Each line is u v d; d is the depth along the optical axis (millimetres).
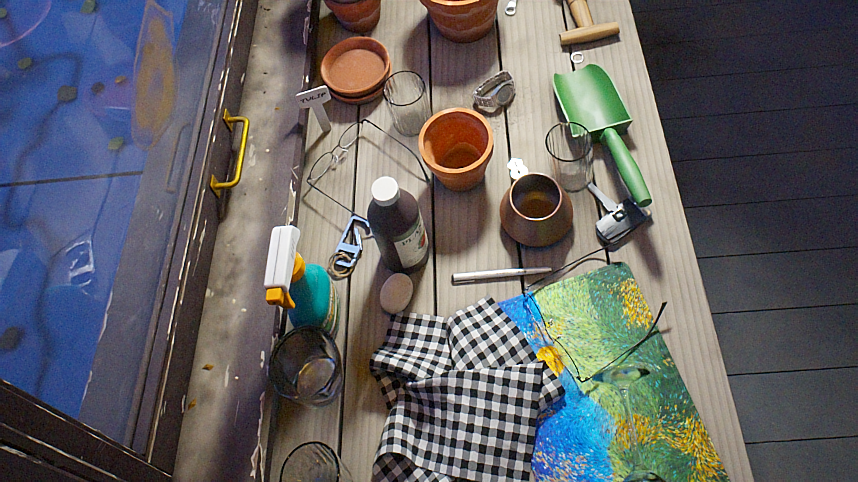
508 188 1146
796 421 1660
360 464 927
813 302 1818
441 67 1307
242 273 1036
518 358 976
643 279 1038
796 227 1940
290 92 1229
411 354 990
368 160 1201
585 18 1310
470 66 1303
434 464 909
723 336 1787
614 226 1076
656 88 2252
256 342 974
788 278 1859
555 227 1052
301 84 1237
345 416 963
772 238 1927
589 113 1215
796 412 1672
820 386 1700
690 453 899
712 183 2039
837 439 1631
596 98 1230
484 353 976
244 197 1112
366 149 1215
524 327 1010
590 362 974
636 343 981
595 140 1174
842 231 1922
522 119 1223
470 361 969
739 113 2173
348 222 1135
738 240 1931
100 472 668
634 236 1079
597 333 996
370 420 957
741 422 1669
